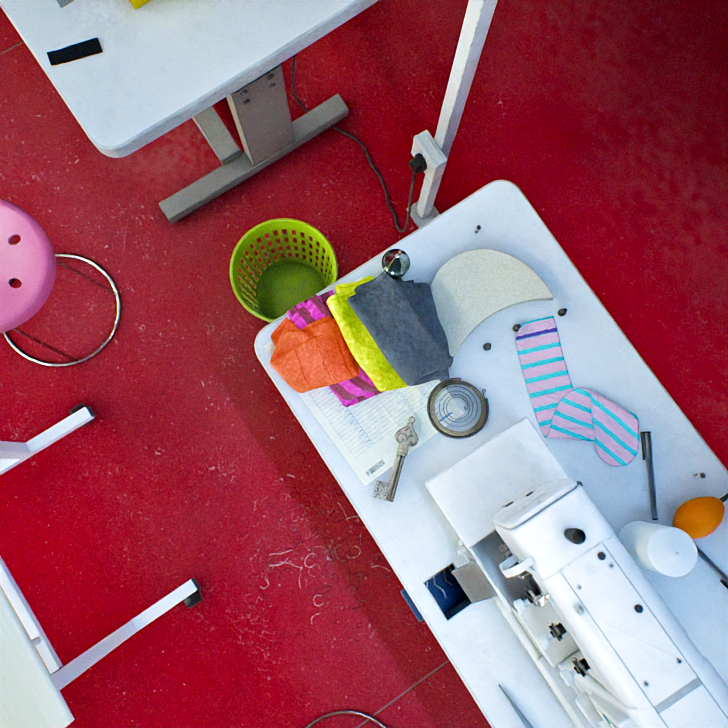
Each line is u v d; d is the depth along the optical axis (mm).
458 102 1483
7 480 2024
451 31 2207
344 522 2017
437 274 1312
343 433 1292
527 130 2170
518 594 1216
